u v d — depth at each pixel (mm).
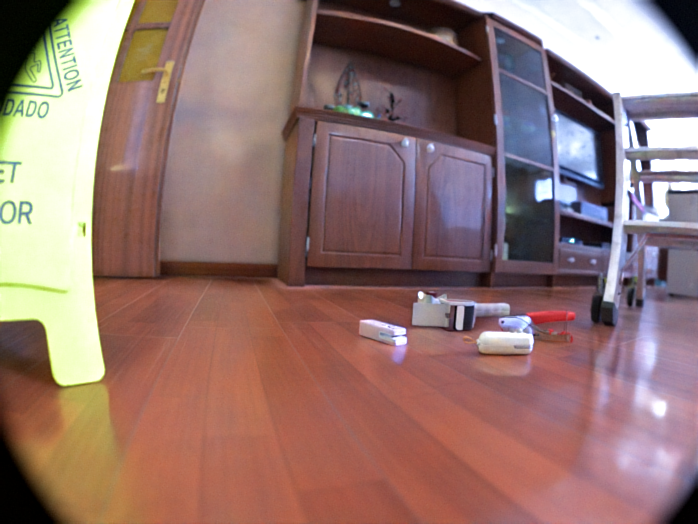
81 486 139
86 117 303
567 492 180
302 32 1603
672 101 705
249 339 578
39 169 252
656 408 277
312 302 1043
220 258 1682
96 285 1020
